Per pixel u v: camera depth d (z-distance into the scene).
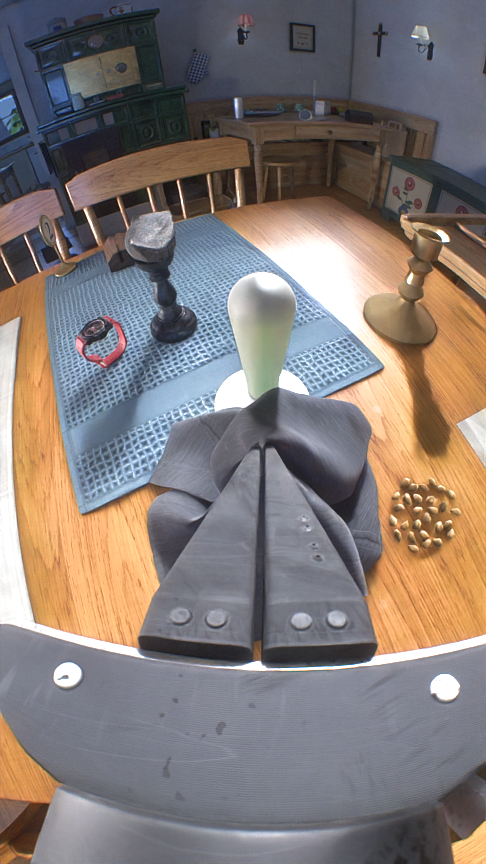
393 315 0.310
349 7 0.942
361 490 0.223
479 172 1.355
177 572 0.074
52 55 0.766
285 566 0.076
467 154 1.341
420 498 0.226
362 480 0.227
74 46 0.772
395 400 0.279
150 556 0.227
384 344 0.313
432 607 0.191
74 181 0.477
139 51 0.964
